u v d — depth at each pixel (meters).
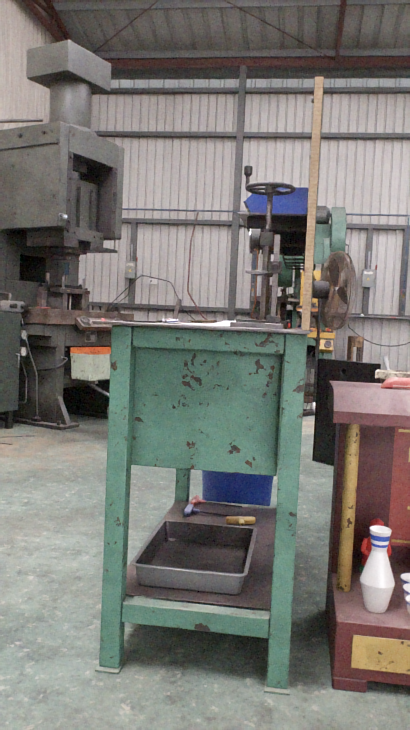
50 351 5.028
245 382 1.575
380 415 1.646
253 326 1.485
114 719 1.413
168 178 9.672
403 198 9.222
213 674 1.612
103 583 1.600
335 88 9.170
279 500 1.527
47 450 4.174
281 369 1.562
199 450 1.600
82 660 1.649
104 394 5.500
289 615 1.539
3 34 7.484
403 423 1.639
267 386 1.568
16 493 3.147
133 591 1.661
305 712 1.472
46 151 4.984
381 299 9.340
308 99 9.330
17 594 2.018
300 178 9.423
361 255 9.346
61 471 3.632
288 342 1.504
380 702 1.525
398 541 1.966
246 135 9.378
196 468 1.604
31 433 4.741
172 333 1.546
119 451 1.575
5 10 7.497
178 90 9.478
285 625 1.542
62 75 5.136
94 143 5.240
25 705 1.449
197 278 9.695
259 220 1.762
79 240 5.323
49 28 8.430
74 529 2.657
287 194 1.674
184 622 1.581
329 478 3.765
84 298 5.495
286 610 1.540
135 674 1.596
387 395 1.690
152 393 1.609
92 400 5.727
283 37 9.029
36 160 5.038
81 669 1.607
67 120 5.205
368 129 9.238
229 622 1.566
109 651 1.607
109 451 1.579
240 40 9.116
